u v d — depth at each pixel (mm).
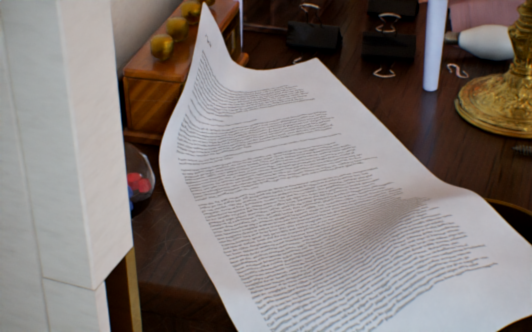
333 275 638
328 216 707
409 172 758
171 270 656
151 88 779
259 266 658
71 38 406
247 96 873
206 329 662
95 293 470
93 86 431
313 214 711
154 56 783
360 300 615
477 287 596
